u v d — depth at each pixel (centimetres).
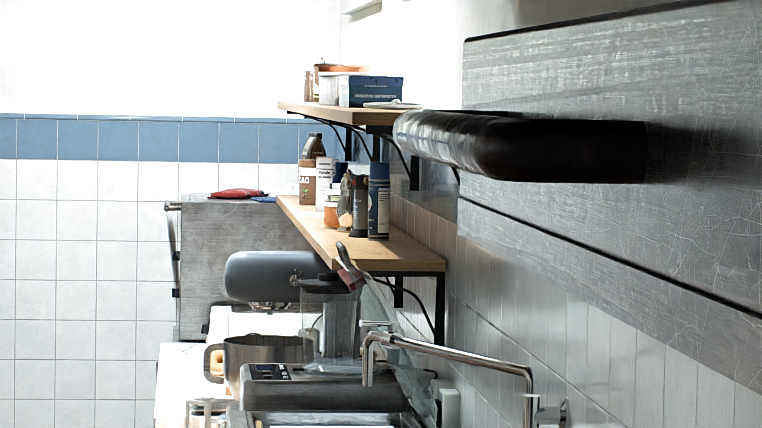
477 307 384.0
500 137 65.6
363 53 638.8
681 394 227.4
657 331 63.8
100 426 739.0
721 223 56.4
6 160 729.2
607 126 65.7
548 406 293.7
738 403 204.1
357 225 482.6
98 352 737.1
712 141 57.5
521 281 334.9
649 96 65.3
